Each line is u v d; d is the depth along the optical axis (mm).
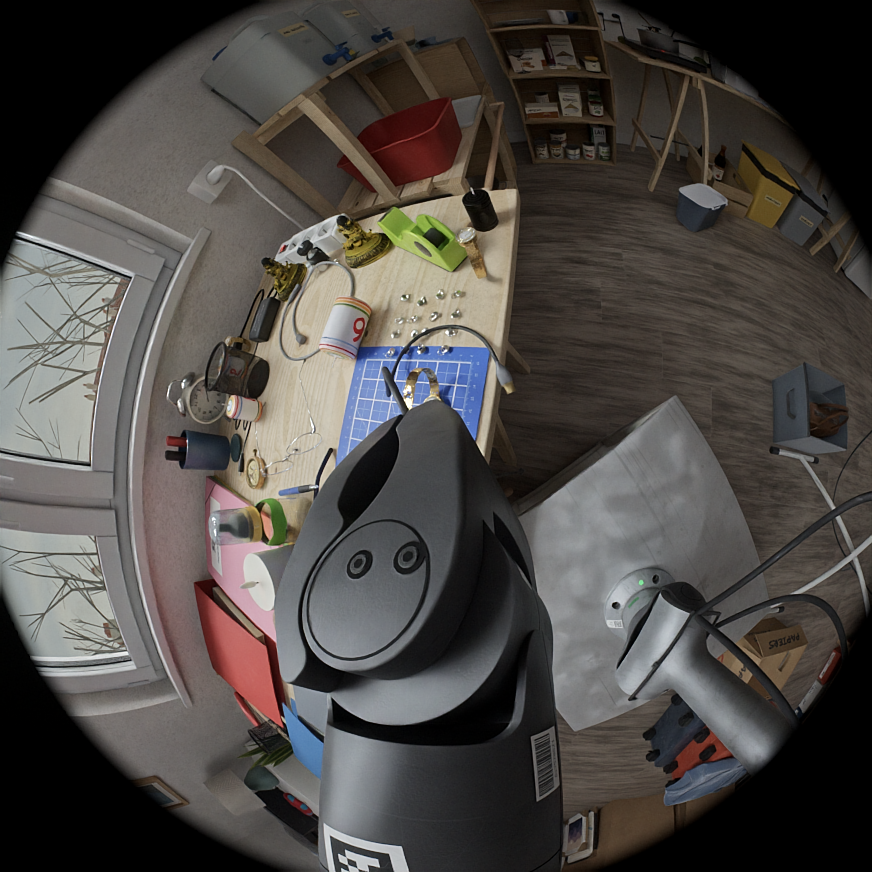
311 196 532
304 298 427
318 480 323
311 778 364
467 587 54
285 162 450
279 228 533
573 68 370
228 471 471
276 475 396
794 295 432
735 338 639
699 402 711
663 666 130
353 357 336
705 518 237
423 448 88
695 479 251
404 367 316
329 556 69
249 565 260
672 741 310
